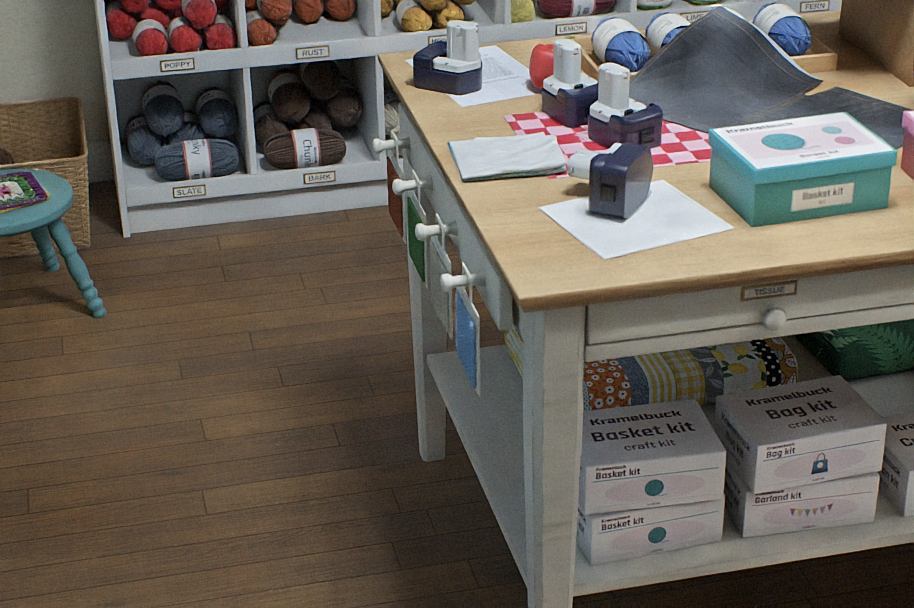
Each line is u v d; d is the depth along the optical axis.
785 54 2.795
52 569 2.952
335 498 3.129
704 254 2.237
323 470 3.210
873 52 2.864
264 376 3.518
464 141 2.568
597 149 2.546
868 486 2.597
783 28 2.814
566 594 2.421
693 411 2.599
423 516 3.075
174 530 3.048
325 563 2.956
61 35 4.214
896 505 2.657
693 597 2.860
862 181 2.323
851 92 2.732
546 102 2.661
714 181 2.404
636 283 2.170
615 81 2.529
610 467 2.478
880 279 2.298
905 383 2.993
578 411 2.278
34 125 4.272
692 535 2.570
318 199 4.196
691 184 2.433
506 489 2.723
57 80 4.263
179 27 3.976
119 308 3.787
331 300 3.807
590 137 2.575
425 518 3.070
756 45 2.786
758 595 2.863
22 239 4.087
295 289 3.856
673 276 2.184
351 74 4.425
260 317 3.742
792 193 2.300
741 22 2.801
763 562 2.565
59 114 4.276
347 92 4.275
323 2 4.221
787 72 2.783
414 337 3.126
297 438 3.309
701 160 2.505
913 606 2.832
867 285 2.298
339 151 4.178
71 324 3.725
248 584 2.907
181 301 3.812
